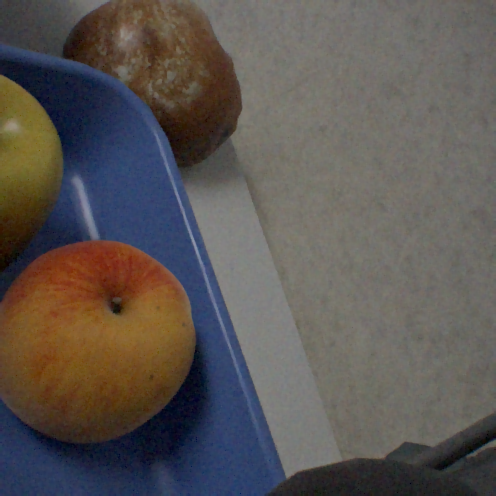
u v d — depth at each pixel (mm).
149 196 286
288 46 426
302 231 409
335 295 388
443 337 336
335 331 386
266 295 363
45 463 233
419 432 343
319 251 398
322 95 403
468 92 333
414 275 350
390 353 358
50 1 363
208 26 338
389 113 367
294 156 417
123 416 209
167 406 267
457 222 334
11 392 208
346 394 378
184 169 369
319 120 404
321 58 405
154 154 288
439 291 339
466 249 329
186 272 270
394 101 365
